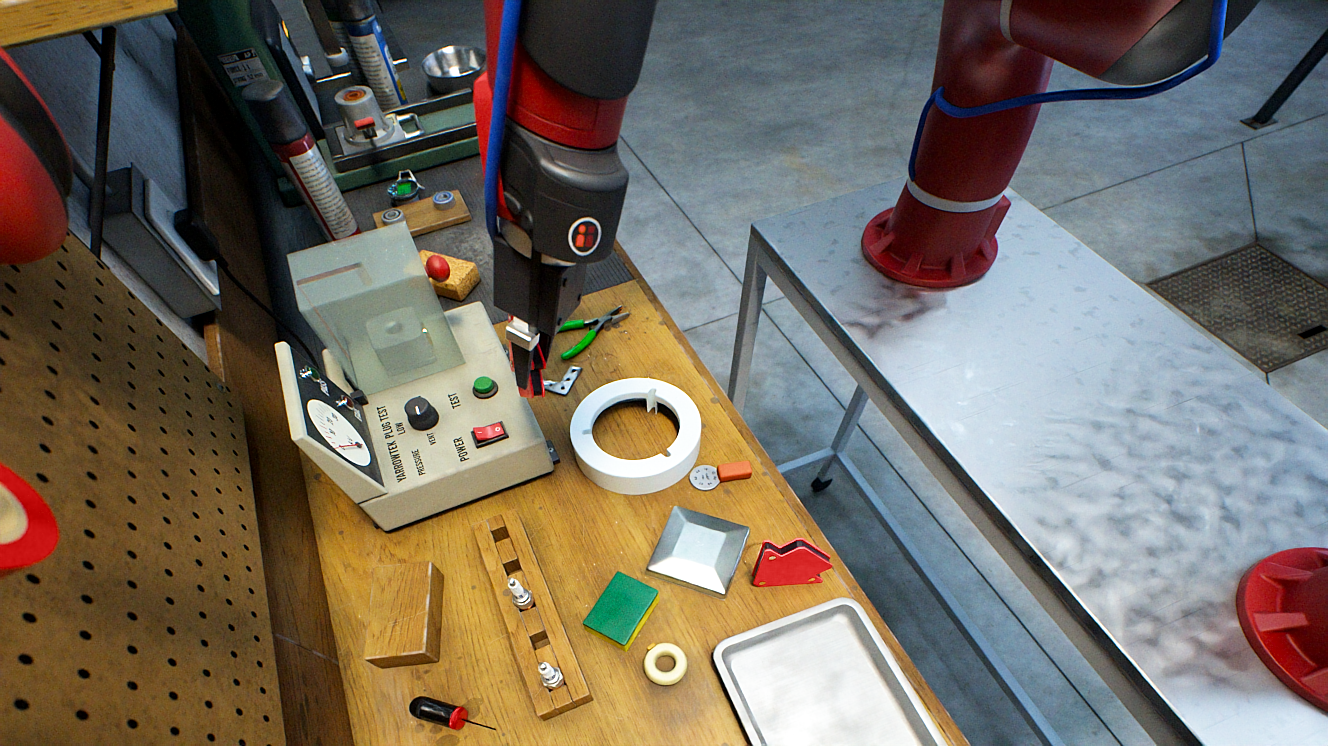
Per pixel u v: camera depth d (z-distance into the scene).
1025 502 0.579
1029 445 0.611
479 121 0.305
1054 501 0.577
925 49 2.931
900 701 0.505
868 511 1.665
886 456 1.753
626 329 0.759
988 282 0.733
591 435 0.631
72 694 0.250
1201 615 0.514
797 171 2.485
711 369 1.963
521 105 0.273
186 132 0.802
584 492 0.639
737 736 0.507
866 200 0.827
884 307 0.722
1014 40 0.493
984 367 0.666
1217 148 2.402
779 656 0.535
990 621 1.491
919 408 0.643
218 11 0.744
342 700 0.532
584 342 0.736
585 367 0.730
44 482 0.282
